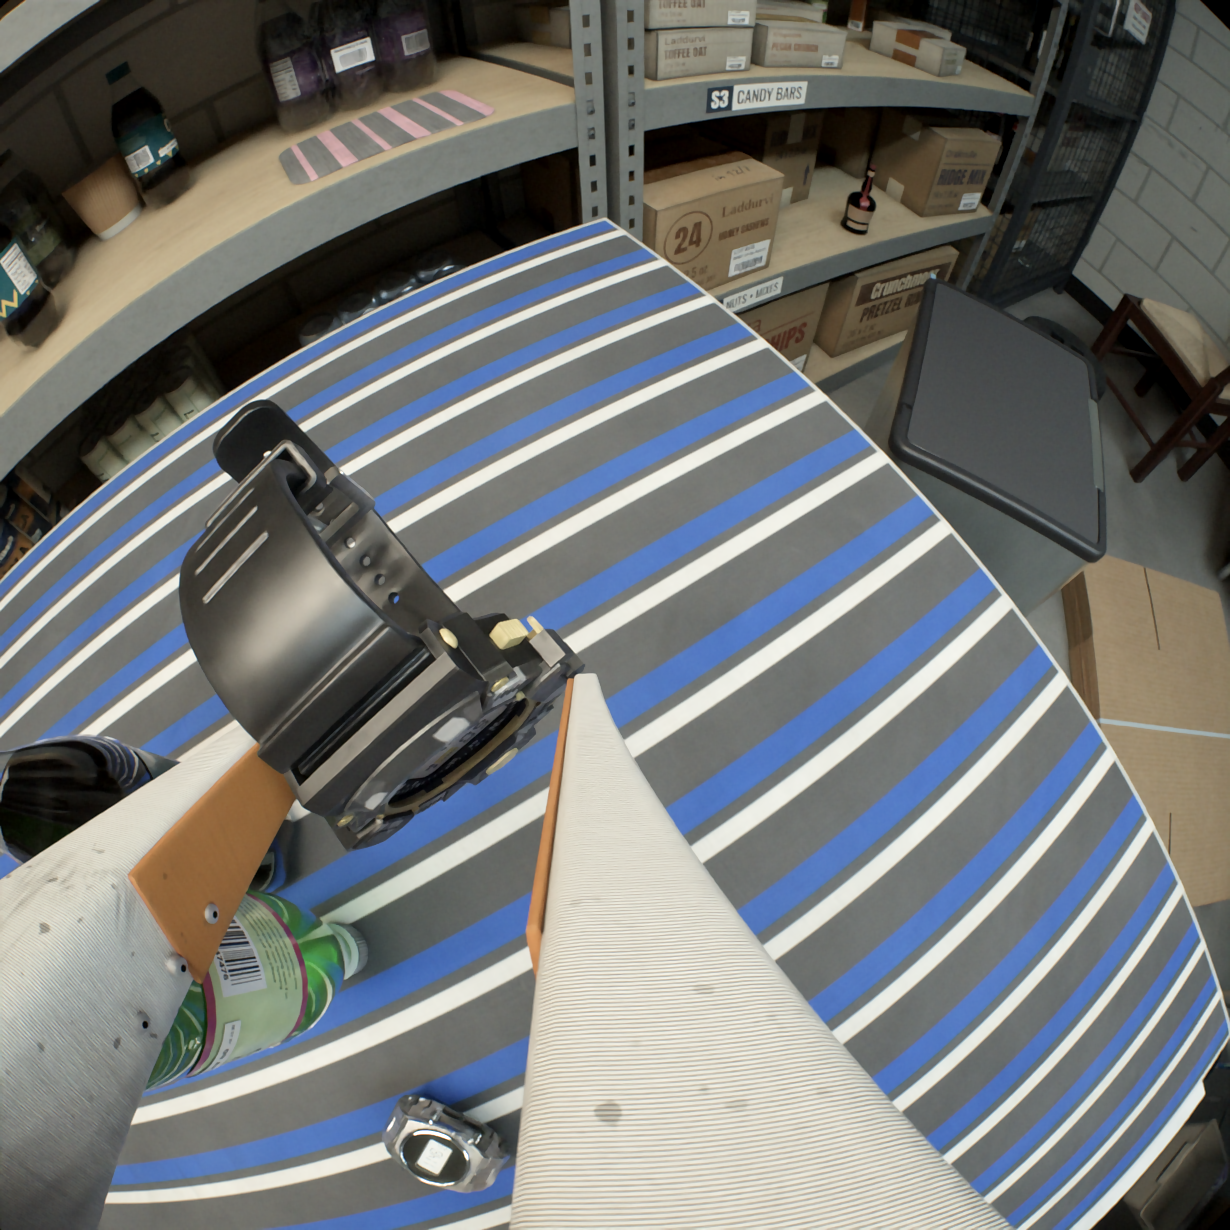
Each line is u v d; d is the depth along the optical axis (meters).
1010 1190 0.193
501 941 0.291
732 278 0.924
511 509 0.394
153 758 0.207
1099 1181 0.172
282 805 0.081
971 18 0.898
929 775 0.317
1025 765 0.315
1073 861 0.287
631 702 0.342
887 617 0.357
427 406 0.434
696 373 0.439
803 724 0.333
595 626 0.360
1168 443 1.197
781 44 0.543
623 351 0.450
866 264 1.049
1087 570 1.159
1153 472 1.412
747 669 0.347
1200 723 0.985
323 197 0.449
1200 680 1.028
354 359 0.462
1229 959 0.792
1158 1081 0.201
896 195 1.082
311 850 0.310
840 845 0.305
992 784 0.312
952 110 1.283
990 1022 0.253
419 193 0.508
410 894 0.301
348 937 0.273
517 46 0.640
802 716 0.335
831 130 1.072
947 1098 0.236
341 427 0.431
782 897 0.296
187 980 0.052
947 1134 0.224
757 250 0.892
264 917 0.185
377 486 0.406
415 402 0.437
